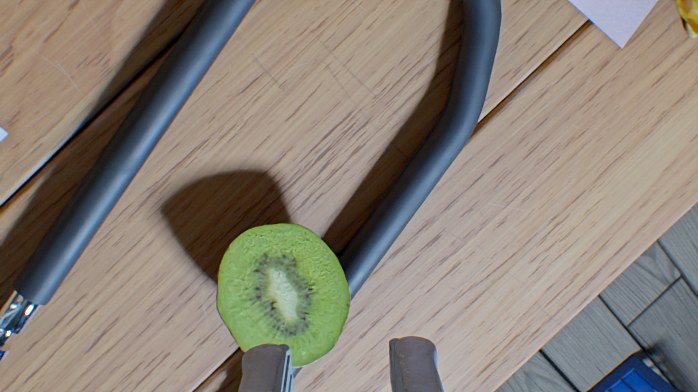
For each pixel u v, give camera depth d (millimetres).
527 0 374
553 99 393
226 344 386
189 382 387
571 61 390
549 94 392
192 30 325
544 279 424
